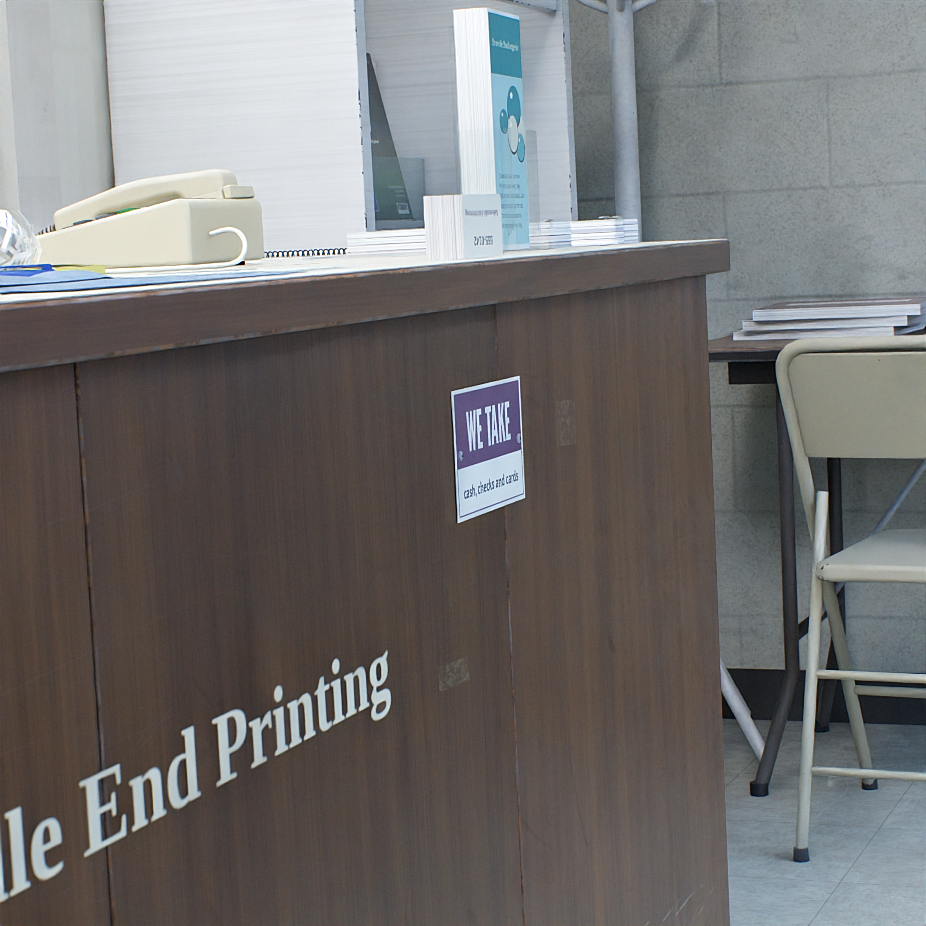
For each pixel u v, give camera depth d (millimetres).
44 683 1192
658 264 2171
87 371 1236
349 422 1559
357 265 1753
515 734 1864
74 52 2905
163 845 1310
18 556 1170
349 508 1558
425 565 1685
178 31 2926
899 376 3306
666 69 4310
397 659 1634
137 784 1282
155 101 2950
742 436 4338
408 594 1654
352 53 2842
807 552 4318
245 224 2125
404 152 3712
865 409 3365
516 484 1866
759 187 4271
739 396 4331
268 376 1442
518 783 1869
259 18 2883
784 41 4223
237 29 2896
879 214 4195
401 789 1639
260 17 2882
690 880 2351
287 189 2896
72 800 1218
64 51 2883
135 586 1283
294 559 1476
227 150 2920
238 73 2902
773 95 4242
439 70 3674
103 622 1249
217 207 2058
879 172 4187
